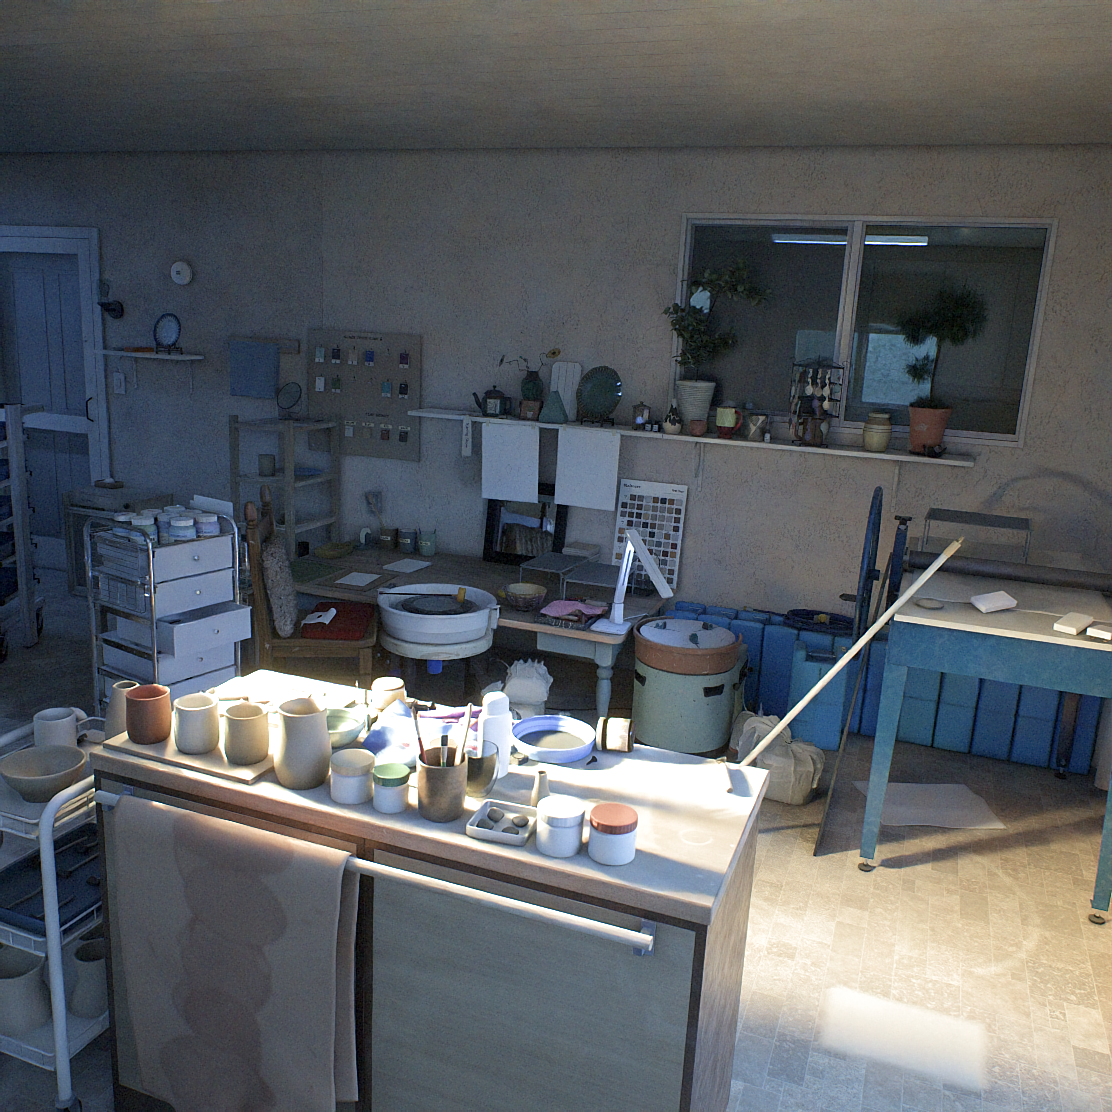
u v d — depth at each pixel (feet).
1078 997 9.064
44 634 17.166
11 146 18.547
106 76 12.078
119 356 19.412
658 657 13.243
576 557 15.911
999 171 13.534
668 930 5.337
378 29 9.405
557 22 8.882
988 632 9.964
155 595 11.645
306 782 6.192
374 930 6.051
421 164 16.442
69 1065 6.920
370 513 17.935
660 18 8.607
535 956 5.673
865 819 10.861
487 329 16.608
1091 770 13.881
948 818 12.280
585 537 16.729
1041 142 13.168
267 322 18.078
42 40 10.482
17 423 15.654
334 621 13.289
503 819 5.969
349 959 6.047
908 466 14.697
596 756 6.919
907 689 14.313
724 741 13.723
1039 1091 7.907
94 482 19.488
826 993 8.942
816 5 8.045
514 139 15.011
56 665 15.782
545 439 16.634
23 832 6.499
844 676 13.791
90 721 13.796
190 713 6.454
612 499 15.615
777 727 10.819
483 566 16.843
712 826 6.040
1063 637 9.748
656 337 15.637
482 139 15.156
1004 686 13.821
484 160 16.052
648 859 5.635
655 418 15.901
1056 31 8.400
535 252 16.053
